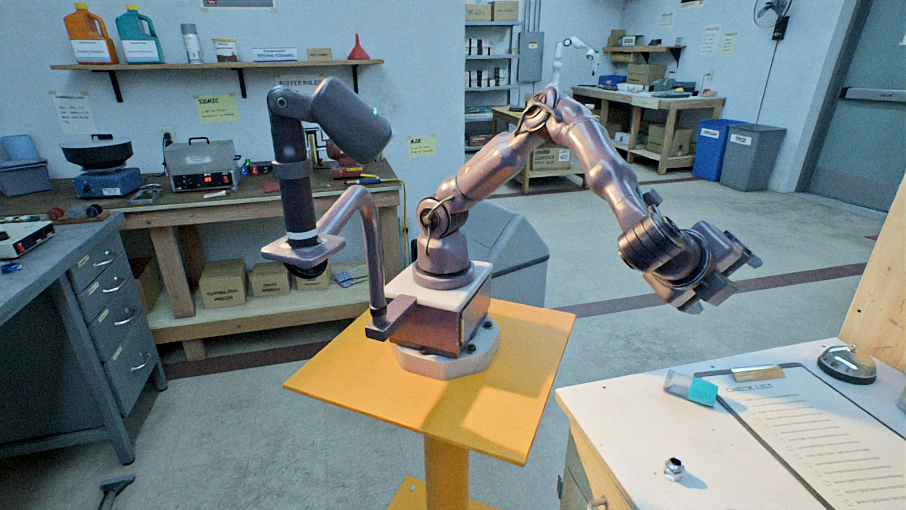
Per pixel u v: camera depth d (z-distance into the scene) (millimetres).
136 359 1945
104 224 1788
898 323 904
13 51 2219
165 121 2473
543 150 5246
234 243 2811
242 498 1703
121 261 1913
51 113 2343
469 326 943
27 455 1911
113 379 1747
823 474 690
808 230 4045
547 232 4111
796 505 649
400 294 912
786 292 3053
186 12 2312
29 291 1329
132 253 2693
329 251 431
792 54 4818
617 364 2394
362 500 1689
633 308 2901
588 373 2332
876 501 651
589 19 7251
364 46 2563
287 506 1671
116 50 2305
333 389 921
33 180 2186
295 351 2540
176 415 2100
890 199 4352
